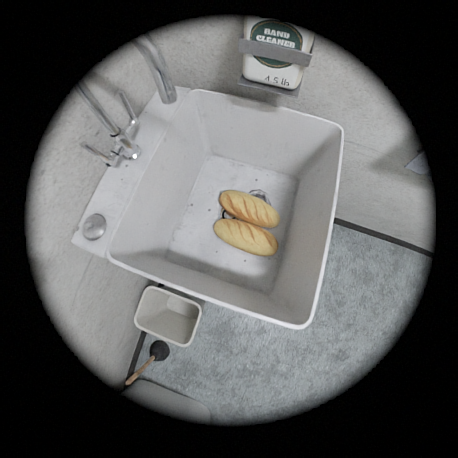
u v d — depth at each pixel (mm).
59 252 386
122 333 797
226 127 639
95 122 382
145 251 556
